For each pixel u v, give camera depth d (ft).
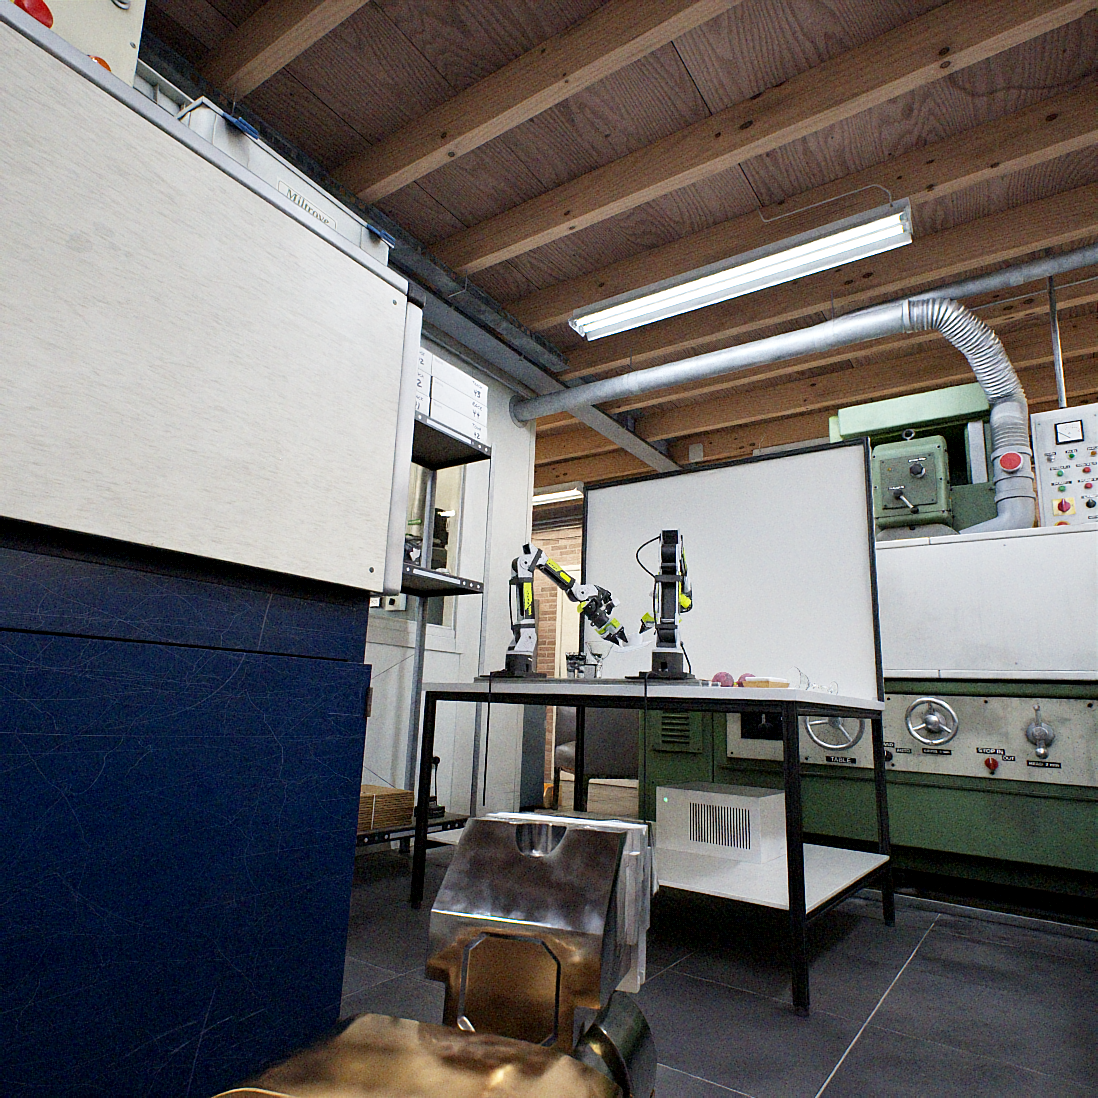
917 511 10.541
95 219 3.006
